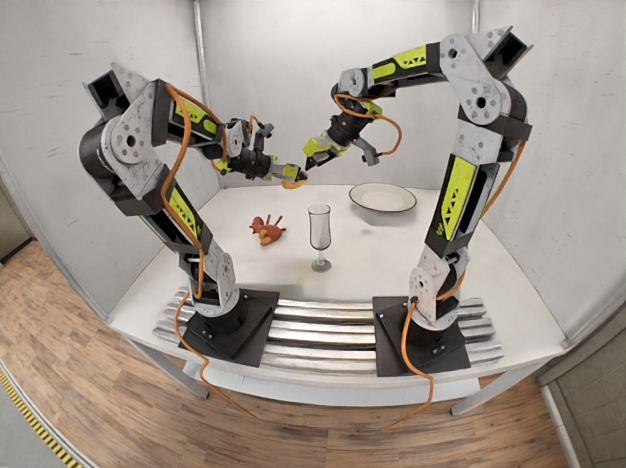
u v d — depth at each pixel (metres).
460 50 0.140
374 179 1.077
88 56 0.284
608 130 0.198
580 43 0.189
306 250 0.692
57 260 0.301
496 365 0.323
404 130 0.915
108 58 0.345
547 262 0.423
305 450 0.669
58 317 1.097
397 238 0.720
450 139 0.891
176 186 0.231
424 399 0.641
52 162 0.279
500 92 0.128
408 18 0.598
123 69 0.119
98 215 0.441
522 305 0.429
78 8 0.196
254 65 0.797
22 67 0.147
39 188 0.255
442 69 0.170
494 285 0.505
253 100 0.900
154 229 0.256
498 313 0.428
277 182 1.144
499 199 0.672
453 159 0.207
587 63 0.195
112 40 0.331
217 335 0.381
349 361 0.362
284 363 0.357
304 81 0.833
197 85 0.806
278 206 0.948
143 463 0.507
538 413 0.563
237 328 0.393
